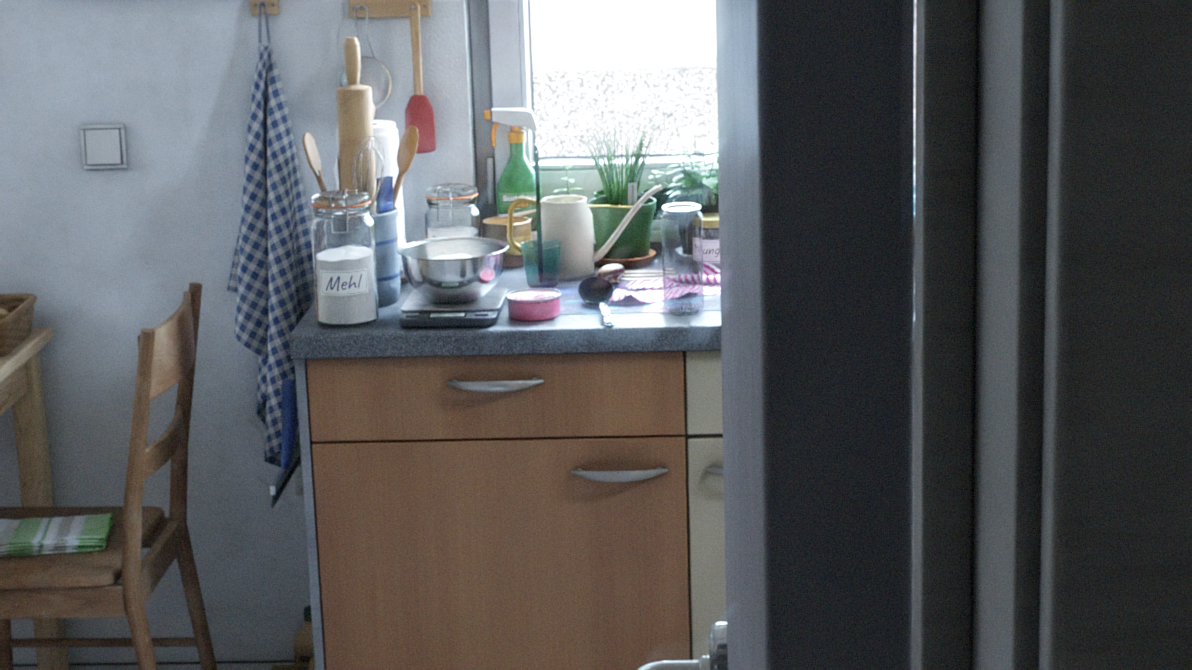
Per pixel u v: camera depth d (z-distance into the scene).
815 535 0.581
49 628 4.130
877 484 0.577
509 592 3.555
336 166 3.750
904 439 0.574
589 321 3.474
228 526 4.162
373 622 3.577
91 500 4.161
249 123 3.919
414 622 3.574
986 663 0.485
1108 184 0.406
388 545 3.544
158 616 4.211
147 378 3.521
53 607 3.621
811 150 0.557
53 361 4.099
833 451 0.575
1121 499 0.421
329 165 3.990
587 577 3.544
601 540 3.528
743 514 0.835
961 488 0.500
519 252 3.895
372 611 3.572
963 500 0.501
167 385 3.609
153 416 4.116
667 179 4.023
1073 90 0.403
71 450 4.139
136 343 4.084
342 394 3.487
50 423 4.128
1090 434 0.418
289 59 3.947
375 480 3.519
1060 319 0.414
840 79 0.552
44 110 3.987
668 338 3.425
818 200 0.560
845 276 0.564
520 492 3.514
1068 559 0.424
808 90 0.553
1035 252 0.425
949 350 0.493
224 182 4.005
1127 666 0.429
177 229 4.030
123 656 4.233
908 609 0.586
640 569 3.537
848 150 0.556
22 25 3.952
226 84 3.963
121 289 4.061
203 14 3.934
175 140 3.990
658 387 3.464
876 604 0.585
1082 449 0.419
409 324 3.456
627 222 3.777
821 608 0.586
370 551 3.548
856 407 0.572
